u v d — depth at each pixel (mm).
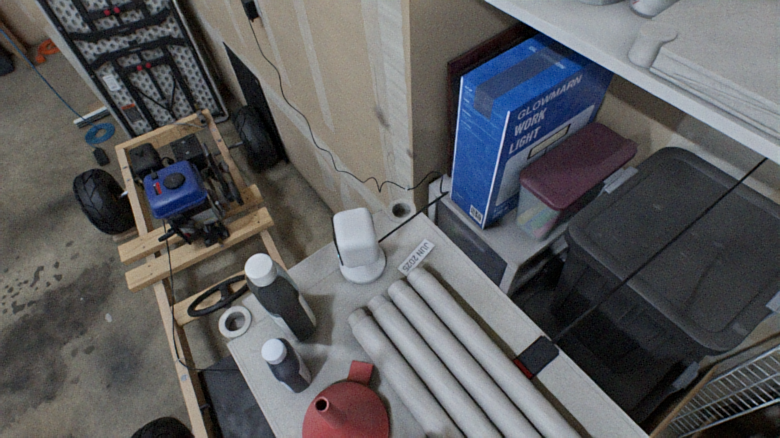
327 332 571
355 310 585
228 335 576
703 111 534
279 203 2348
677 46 539
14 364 1958
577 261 880
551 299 1174
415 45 827
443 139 1117
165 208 1561
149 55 2370
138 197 2082
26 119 2922
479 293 584
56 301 2122
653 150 1025
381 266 607
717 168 877
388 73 948
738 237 796
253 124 2227
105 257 2243
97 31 2193
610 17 644
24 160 2699
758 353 1096
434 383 496
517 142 865
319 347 560
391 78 949
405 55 850
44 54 3342
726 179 860
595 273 851
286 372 470
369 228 533
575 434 457
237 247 2212
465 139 936
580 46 626
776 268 757
